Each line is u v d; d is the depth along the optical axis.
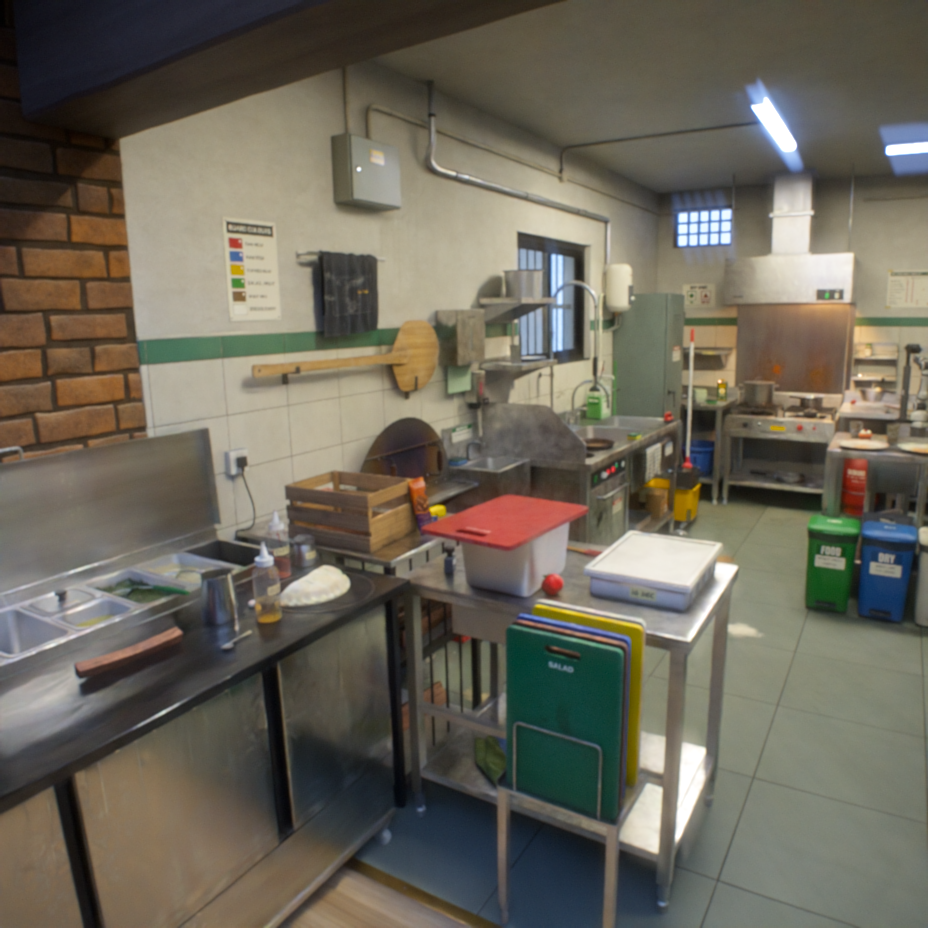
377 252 3.185
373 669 2.090
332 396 3.010
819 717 2.890
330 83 2.829
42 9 1.715
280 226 2.681
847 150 4.772
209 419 2.477
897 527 3.770
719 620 2.244
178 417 2.367
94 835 1.349
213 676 1.582
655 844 1.947
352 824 2.102
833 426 5.584
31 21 1.747
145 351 2.238
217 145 2.399
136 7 1.534
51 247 1.961
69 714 1.424
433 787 2.529
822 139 4.472
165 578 2.091
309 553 2.283
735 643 3.581
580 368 5.289
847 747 2.677
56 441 2.021
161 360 2.291
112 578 2.130
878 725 2.812
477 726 2.155
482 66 3.121
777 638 3.620
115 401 2.180
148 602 2.020
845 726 2.817
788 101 3.655
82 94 1.696
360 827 2.138
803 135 4.375
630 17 2.598
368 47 1.511
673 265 6.635
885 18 2.557
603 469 4.006
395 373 3.281
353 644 1.999
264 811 1.749
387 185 3.039
